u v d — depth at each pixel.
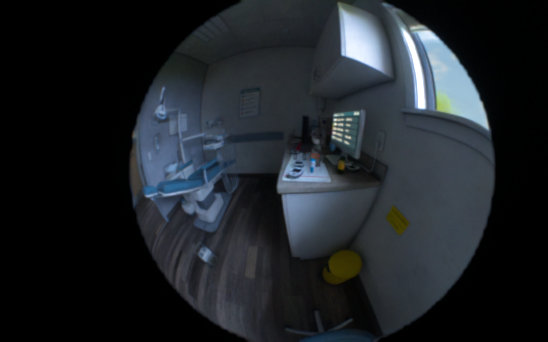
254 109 1.714
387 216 0.476
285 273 0.666
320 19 0.434
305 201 0.511
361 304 0.320
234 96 1.485
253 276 0.551
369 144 0.670
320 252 0.800
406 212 0.353
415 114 0.272
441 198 0.181
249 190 1.829
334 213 0.582
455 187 0.123
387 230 0.454
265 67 1.359
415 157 0.323
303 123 1.107
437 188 0.207
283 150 2.174
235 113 1.651
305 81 1.656
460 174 0.104
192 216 0.858
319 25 0.584
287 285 0.548
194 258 0.370
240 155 2.033
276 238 1.046
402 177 0.404
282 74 1.511
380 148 0.553
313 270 0.726
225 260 0.586
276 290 0.478
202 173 0.977
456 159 0.121
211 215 0.932
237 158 2.043
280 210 1.491
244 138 1.889
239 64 1.154
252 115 1.755
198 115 1.307
